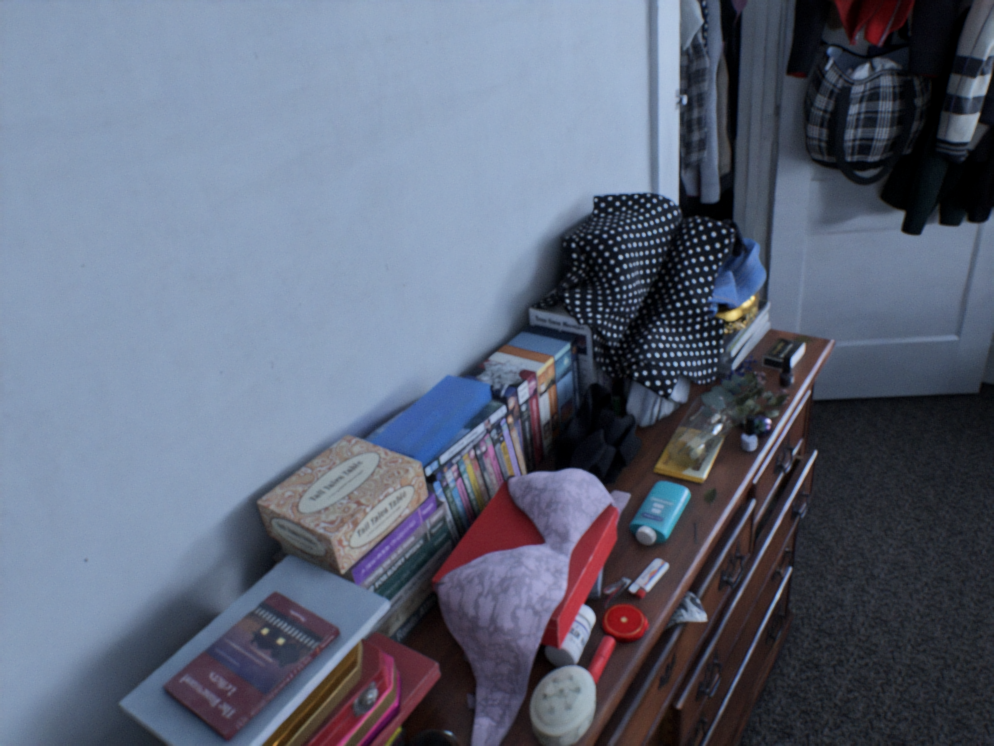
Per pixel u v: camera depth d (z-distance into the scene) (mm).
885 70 2209
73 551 857
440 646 1100
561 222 1570
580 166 1585
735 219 2784
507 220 1411
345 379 1154
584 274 1470
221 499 1011
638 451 1437
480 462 1210
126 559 914
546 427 1426
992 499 2453
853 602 2168
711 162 2501
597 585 1135
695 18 2129
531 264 1510
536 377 1359
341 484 1039
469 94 1248
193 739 784
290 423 1082
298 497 1025
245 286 971
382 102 1096
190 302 912
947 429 2780
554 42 1414
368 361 1187
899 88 2215
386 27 1072
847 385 2963
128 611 931
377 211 1134
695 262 1530
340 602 924
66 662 878
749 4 2422
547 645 1037
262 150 949
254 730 785
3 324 748
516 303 1496
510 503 1189
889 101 2225
